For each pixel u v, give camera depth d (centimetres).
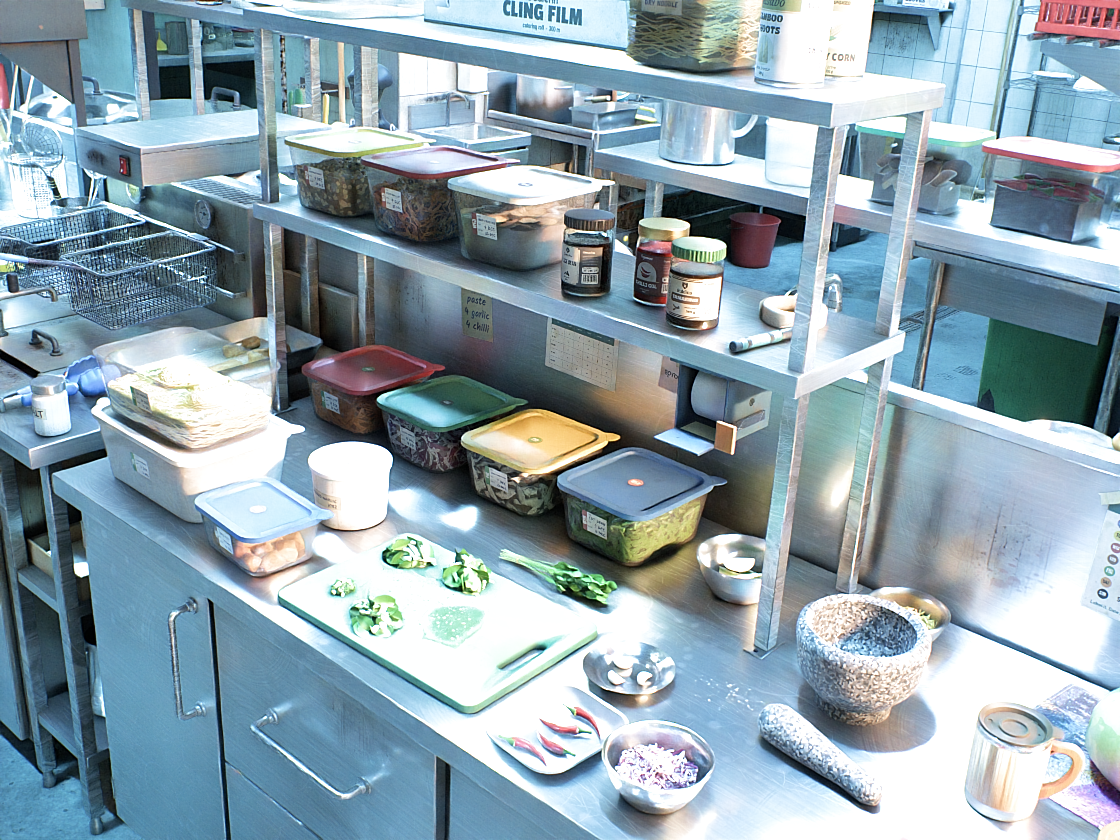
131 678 222.0
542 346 228.9
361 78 234.6
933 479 180.4
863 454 180.0
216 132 231.2
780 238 732.5
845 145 686.3
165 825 228.8
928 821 143.1
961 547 180.1
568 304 179.7
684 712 160.2
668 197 680.9
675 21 161.3
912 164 163.2
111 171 224.2
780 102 147.2
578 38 185.2
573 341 223.0
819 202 149.1
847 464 189.8
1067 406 410.9
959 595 182.4
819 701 161.9
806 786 147.8
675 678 167.1
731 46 161.8
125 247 285.3
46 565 242.6
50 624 259.1
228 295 271.6
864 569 192.7
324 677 169.8
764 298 186.5
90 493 209.1
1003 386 423.6
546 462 204.3
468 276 192.8
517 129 548.4
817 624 164.3
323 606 177.1
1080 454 163.9
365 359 246.4
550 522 206.9
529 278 190.6
